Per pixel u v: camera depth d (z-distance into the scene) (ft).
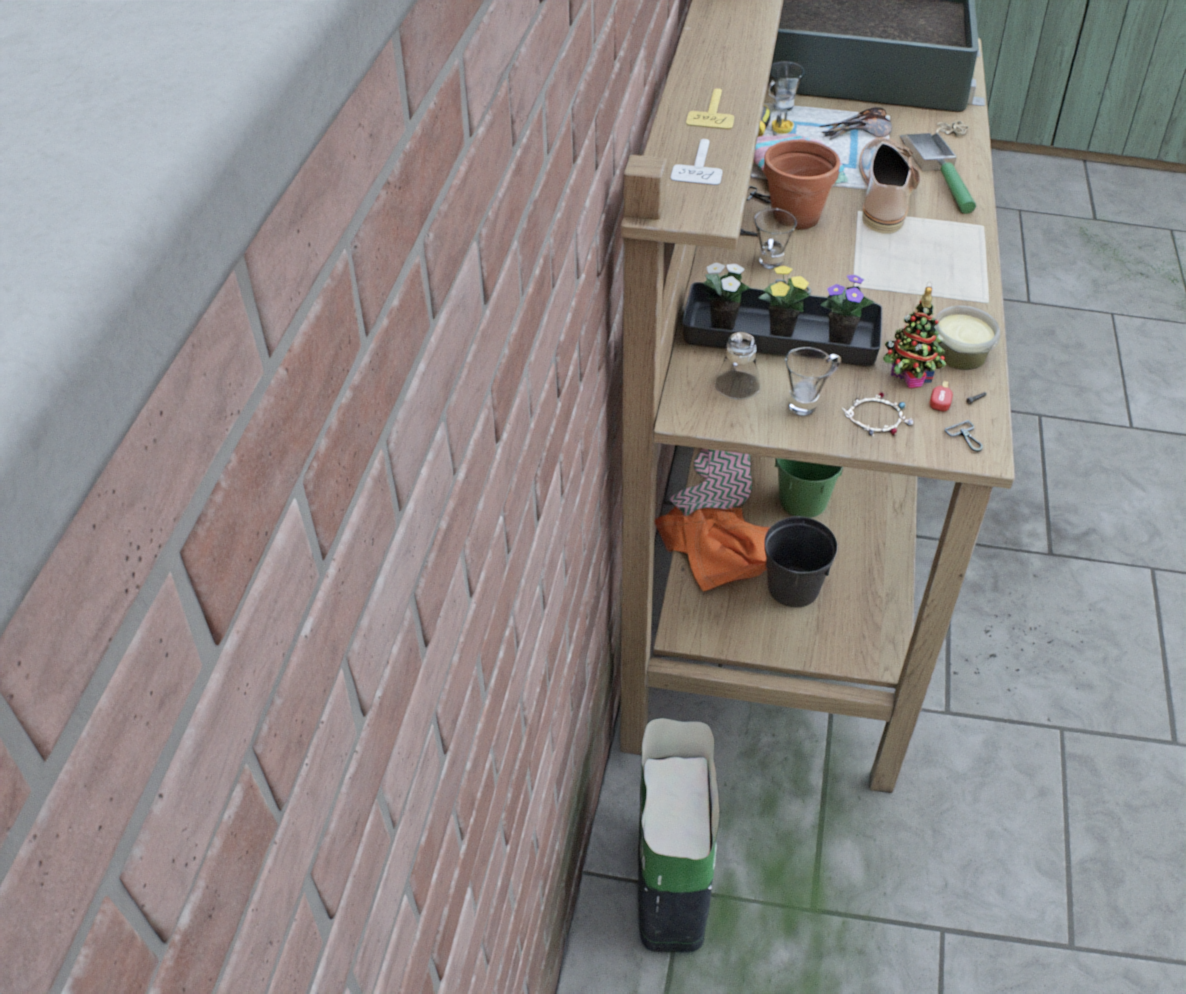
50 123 1.434
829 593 7.317
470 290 2.998
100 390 1.229
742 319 6.092
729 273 5.921
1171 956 6.660
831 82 7.550
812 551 7.316
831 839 7.245
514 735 4.414
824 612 7.220
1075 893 6.951
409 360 2.606
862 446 5.484
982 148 7.229
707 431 5.561
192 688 1.781
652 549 6.364
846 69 7.466
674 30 6.195
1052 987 6.569
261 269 1.810
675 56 5.772
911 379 5.691
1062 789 7.433
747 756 7.644
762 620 7.187
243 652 1.924
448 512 3.081
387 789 2.854
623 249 4.959
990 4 11.376
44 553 1.170
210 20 1.614
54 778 1.428
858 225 6.661
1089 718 7.780
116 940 1.600
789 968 6.697
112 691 1.538
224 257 1.463
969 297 6.218
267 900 2.164
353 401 2.294
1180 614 8.338
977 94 7.688
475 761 3.773
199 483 1.707
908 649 6.577
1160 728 7.711
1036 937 6.776
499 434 3.525
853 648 7.038
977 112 7.528
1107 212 11.746
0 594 1.100
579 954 6.775
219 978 1.998
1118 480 9.236
